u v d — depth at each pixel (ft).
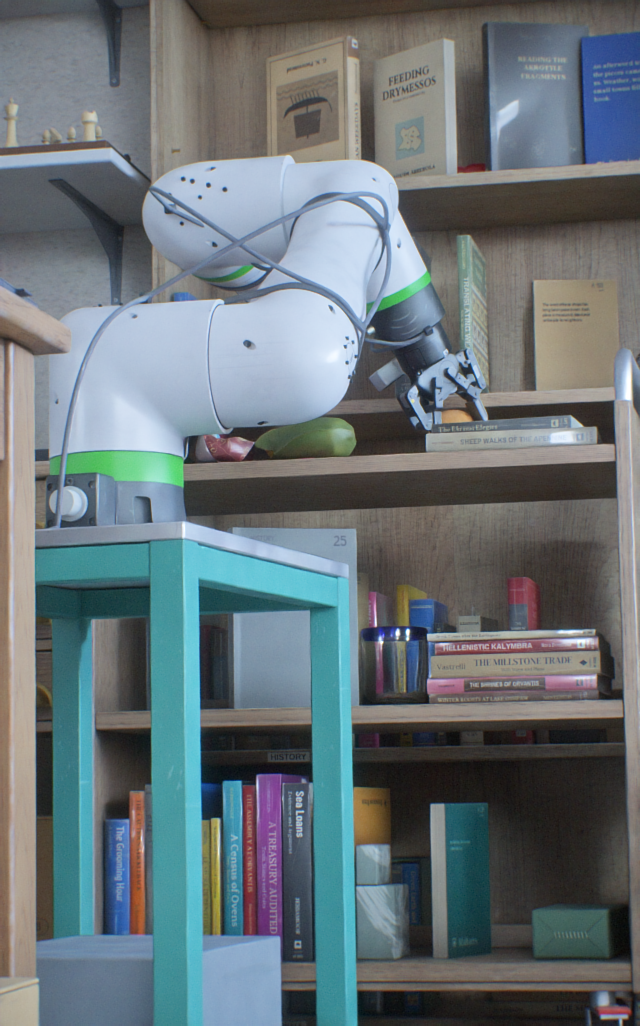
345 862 8.068
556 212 11.391
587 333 11.213
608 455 9.280
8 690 6.086
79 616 8.485
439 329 10.323
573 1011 10.361
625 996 9.868
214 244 8.783
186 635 6.799
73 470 7.585
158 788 6.765
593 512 11.421
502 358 11.602
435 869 9.544
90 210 11.762
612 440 11.442
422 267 10.243
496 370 11.601
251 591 7.437
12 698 6.087
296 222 8.500
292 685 9.699
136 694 10.184
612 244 11.554
